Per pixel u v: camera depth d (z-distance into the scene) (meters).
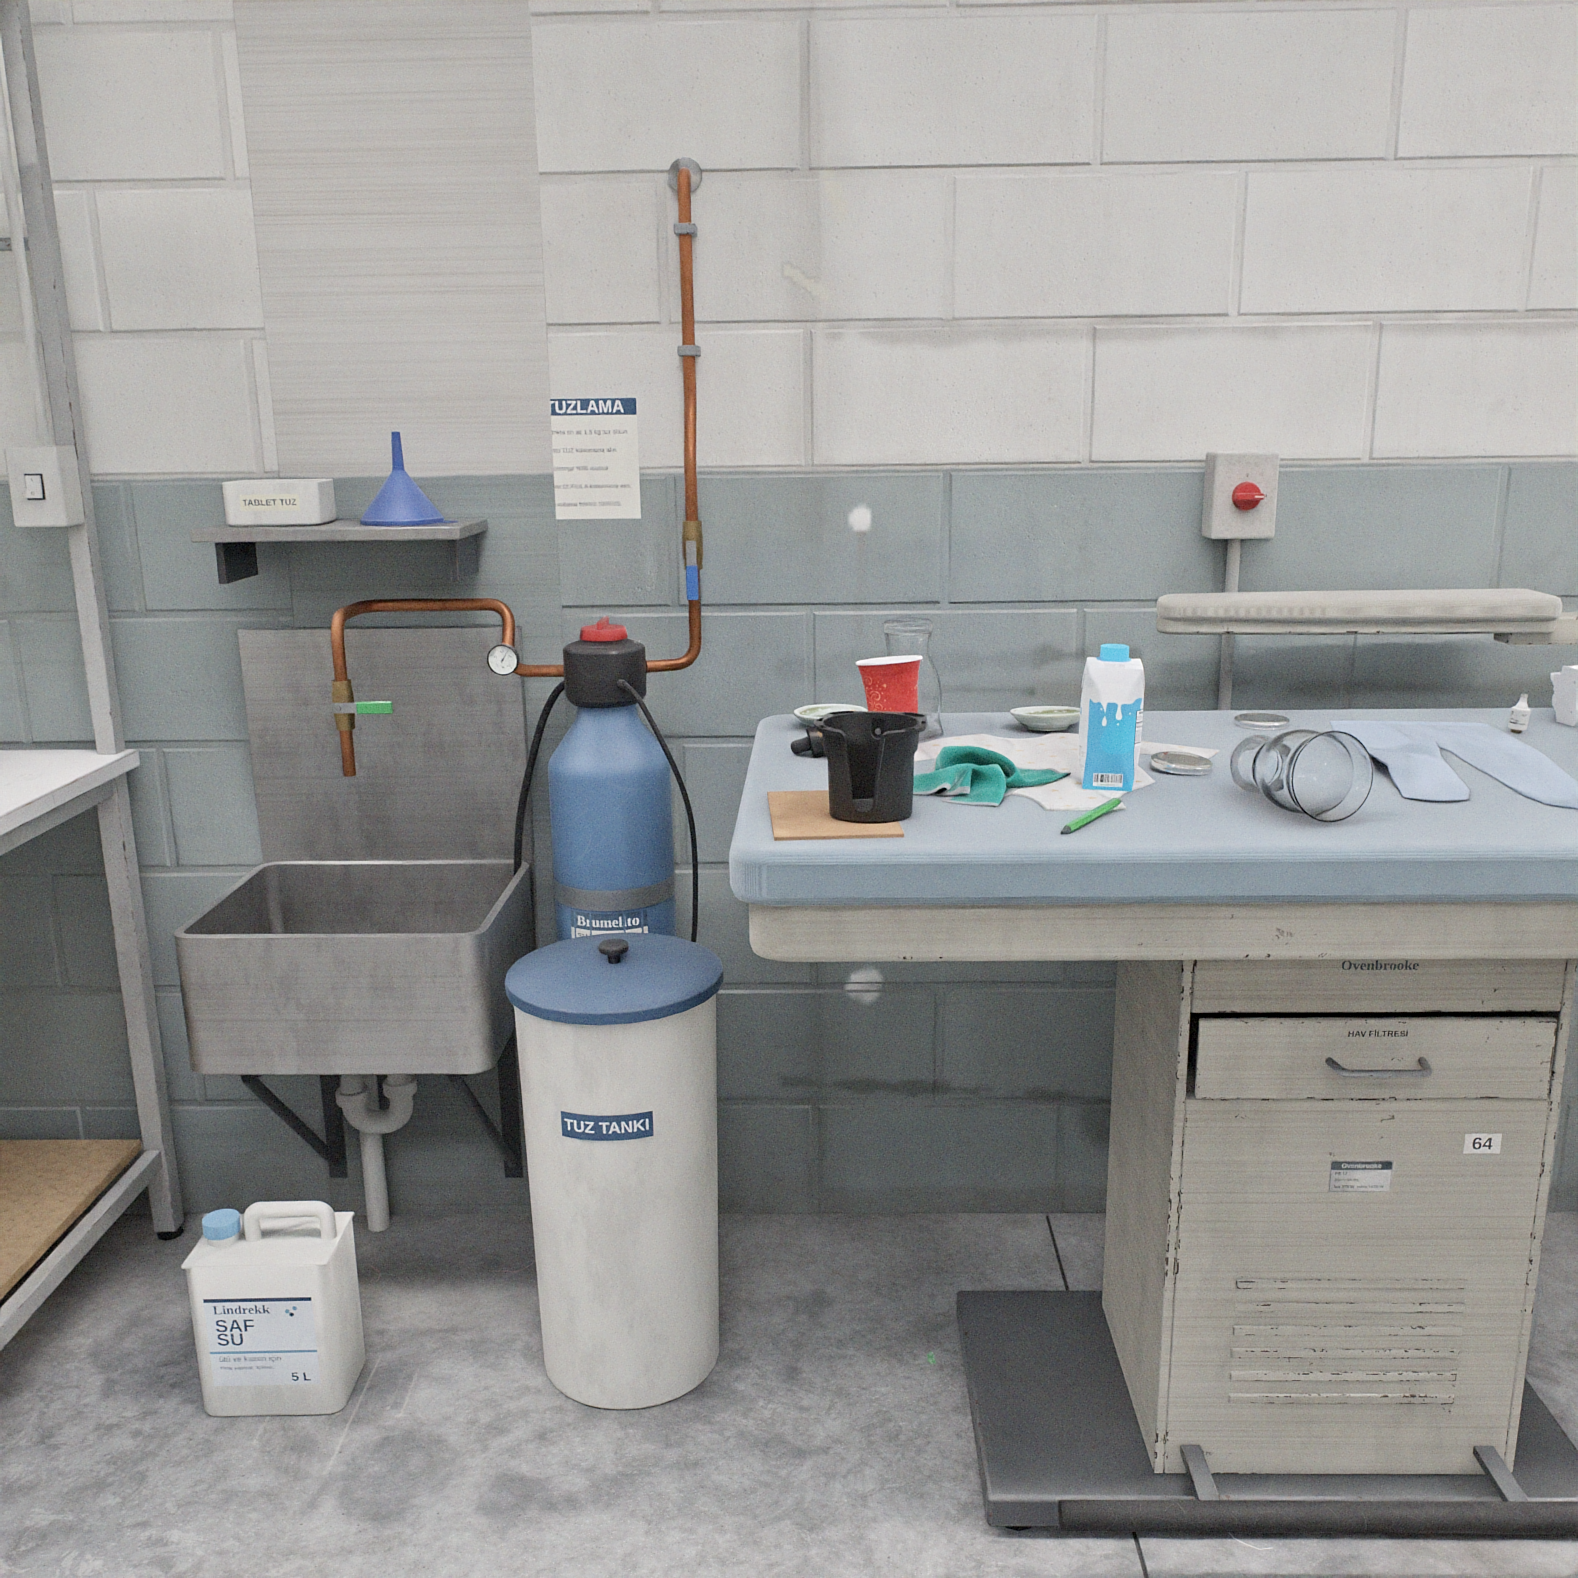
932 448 2.110
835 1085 2.362
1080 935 1.410
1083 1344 1.975
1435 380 2.072
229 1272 1.888
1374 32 1.963
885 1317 2.141
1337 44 1.968
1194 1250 1.658
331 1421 1.934
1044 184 2.020
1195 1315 1.678
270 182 2.037
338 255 2.059
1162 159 2.008
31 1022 2.364
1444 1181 1.630
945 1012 2.328
